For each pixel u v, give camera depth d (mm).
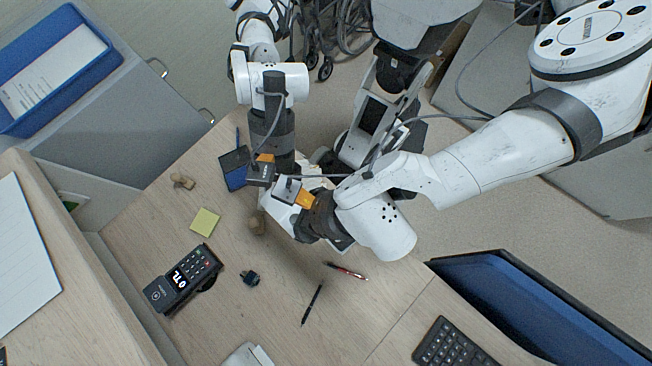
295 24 1580
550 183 1417
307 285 700
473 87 1287
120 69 632
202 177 832
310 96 1753
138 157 813
